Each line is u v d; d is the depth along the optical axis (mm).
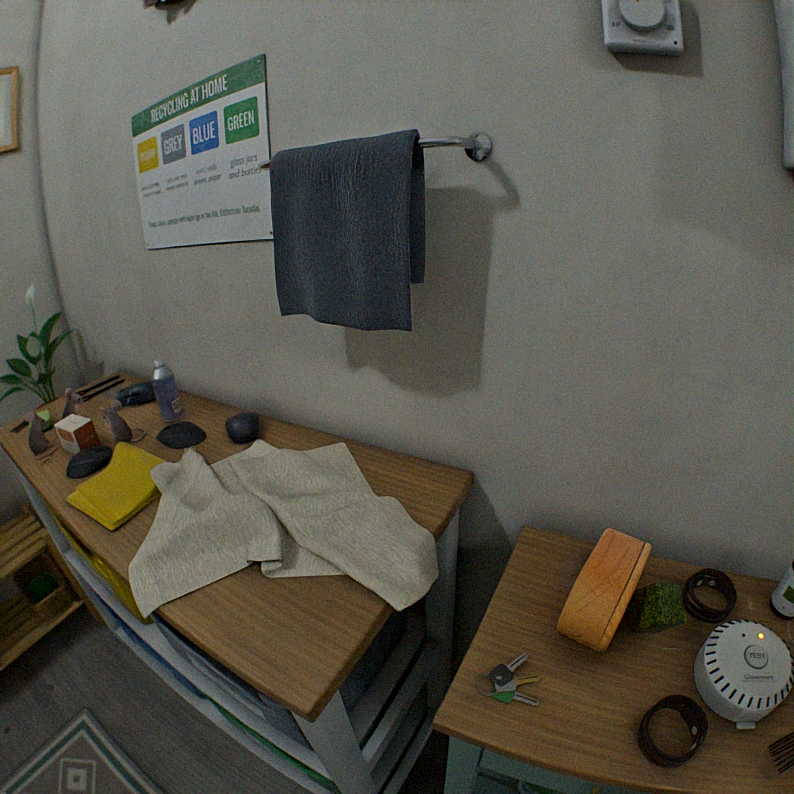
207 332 827
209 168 647
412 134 413
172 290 832
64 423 696
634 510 553
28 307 1070
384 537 513
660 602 387
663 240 407
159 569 463
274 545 482
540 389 550
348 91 492
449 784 491
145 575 453
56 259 1098
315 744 432
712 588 472
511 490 638
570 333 502
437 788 808
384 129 496
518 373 556
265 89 539
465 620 824
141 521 548
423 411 653
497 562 713
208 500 580
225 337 805
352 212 477
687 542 530
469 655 435
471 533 712
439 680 863
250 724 614
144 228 795
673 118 347
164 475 605
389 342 630
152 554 466
